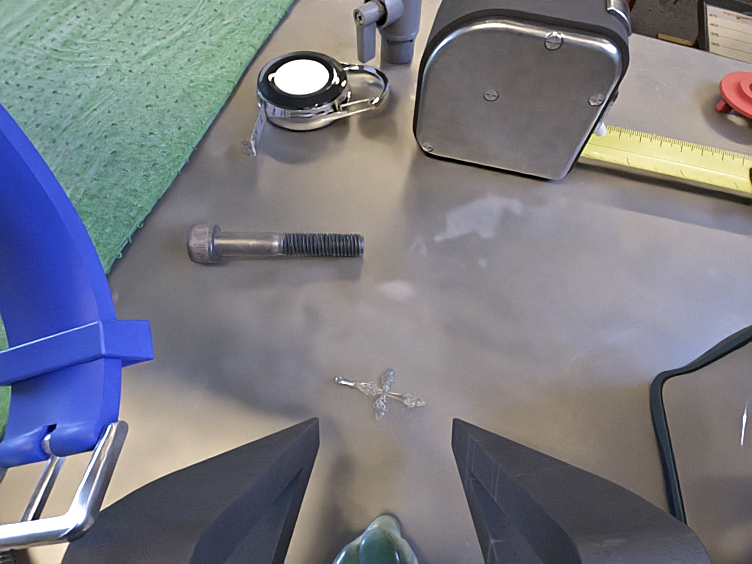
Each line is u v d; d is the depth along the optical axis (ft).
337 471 0.485
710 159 0.678
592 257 0.625
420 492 0.476
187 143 0.693
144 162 0.670
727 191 0.691
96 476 0.179
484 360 0.549
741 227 0.657
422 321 0.573
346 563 0.420
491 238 0.637
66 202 0.211
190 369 0.536
